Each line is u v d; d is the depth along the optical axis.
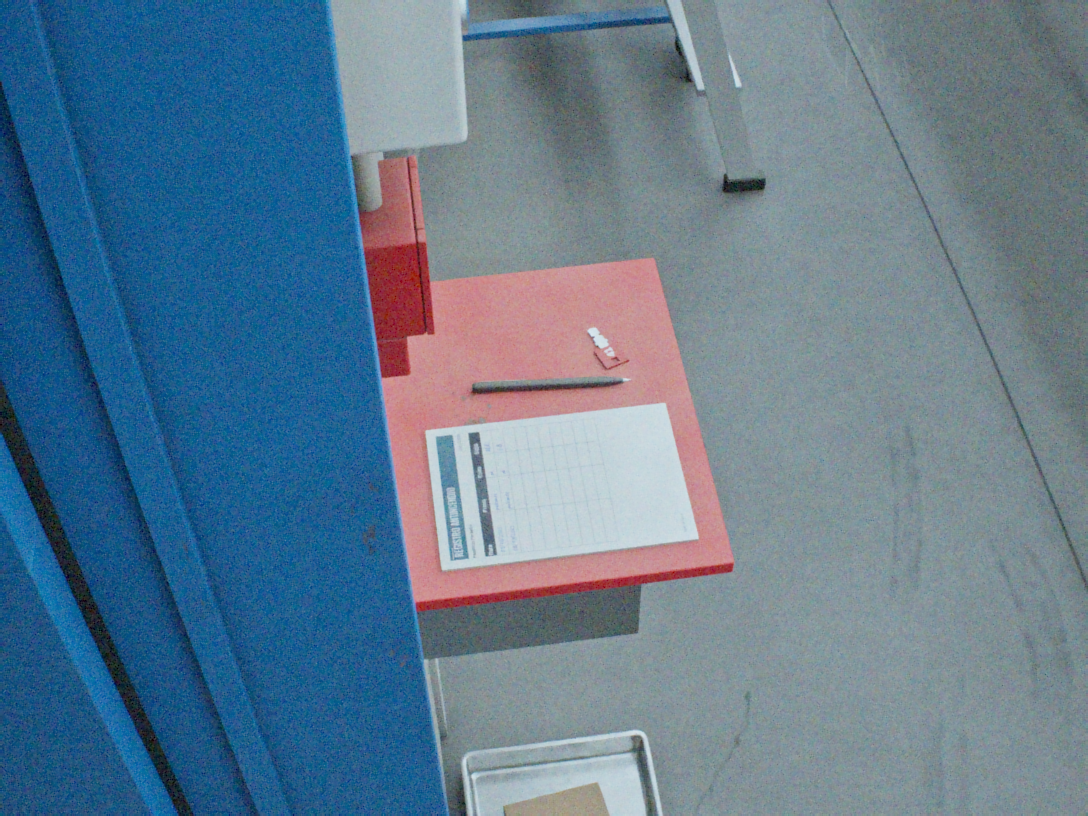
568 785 2.178
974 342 2.734
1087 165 3.058
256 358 0.890
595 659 2.320
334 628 1.112
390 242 1.008
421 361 1.393
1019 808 2.133
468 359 1.394
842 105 3.182
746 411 2.636
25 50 0.691
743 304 2.802
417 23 0.836
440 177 3.044
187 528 0.982
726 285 2.835
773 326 2.766
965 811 2.134
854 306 2.796
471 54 3.312
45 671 1.005
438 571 1.244
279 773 1.269
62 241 0.784
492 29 3.154
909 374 2.686
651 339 1.407
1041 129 3.133
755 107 3.178
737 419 2.625
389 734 1.241
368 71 0.856
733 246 2.903
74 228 0.779
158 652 1.107
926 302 2.801
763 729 2.235
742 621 2.360
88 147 0.756
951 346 2.728
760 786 2.173
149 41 0.714
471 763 2.175
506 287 1.453
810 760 2.199
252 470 0.965
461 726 2.248
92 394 0.892
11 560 0.907
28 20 0.679
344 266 0.845
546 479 1.299
